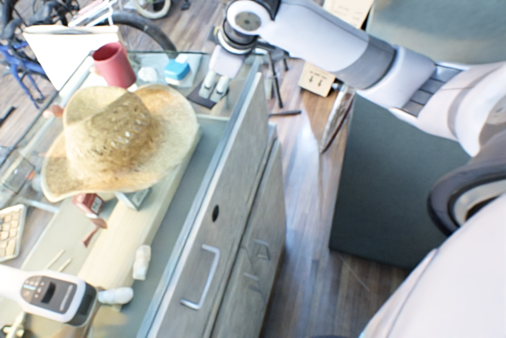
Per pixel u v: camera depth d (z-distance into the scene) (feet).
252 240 2.800
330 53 1.466
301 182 5.385
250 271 2.942
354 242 4.207
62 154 2.488
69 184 2.275
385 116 2.386
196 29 8.944
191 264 1.842
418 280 0.455
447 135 1.234
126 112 2.048
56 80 7.208
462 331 0.320
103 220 1.965
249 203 2.729
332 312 4.213
